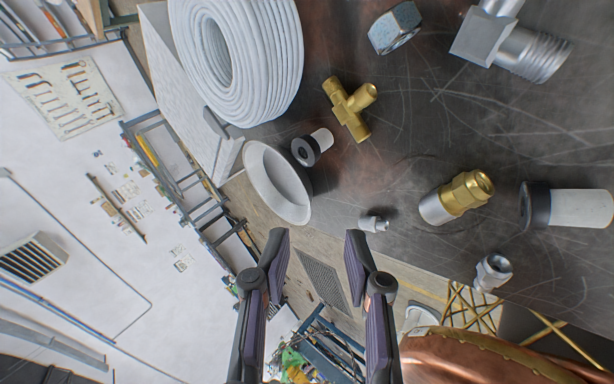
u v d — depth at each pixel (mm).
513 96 111
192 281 4847
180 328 4789
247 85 187
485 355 258
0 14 2247
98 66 2965
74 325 3215
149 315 4233
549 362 229
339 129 220
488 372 240
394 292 91
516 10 81
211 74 230
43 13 2309
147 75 3493
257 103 196
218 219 4874
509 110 116
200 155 807
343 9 146
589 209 97
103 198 3377
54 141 2768
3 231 2531
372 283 95
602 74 83
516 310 506
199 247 4843
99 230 3400
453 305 1584
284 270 125
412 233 235
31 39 2207
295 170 260
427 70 135
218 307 5475
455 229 193
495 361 246
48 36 2504
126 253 3773
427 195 177
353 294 108
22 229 2659
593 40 79
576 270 134
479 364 253
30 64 2445
